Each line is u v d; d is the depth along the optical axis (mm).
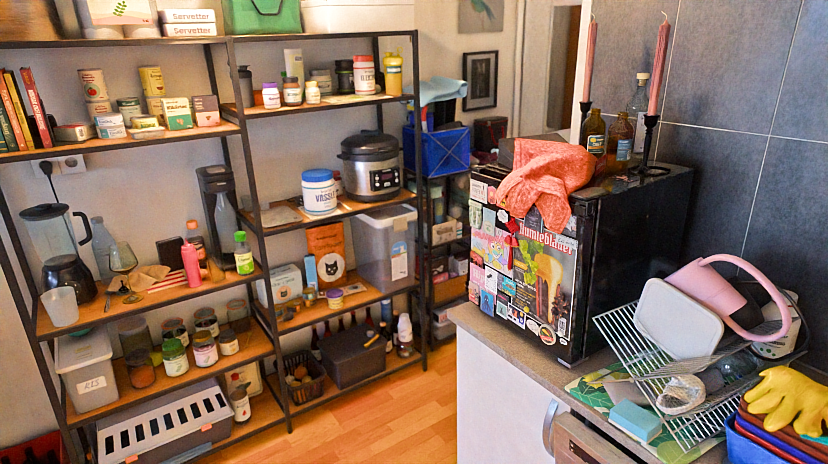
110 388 1976
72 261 1909
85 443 2288
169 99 1870
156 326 2342
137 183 2128
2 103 1577
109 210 2101
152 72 1929
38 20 1569
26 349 2089
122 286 2009
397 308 3118
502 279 1562
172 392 2190
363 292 2575
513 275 1521
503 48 2986
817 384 1027
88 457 2066
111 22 1682
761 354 1375
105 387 1962
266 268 2133
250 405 2505
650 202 1394
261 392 2588
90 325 1828
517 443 1616
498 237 1539
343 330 2817
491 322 1664
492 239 1566
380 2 2057
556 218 1294
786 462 1004
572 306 1349
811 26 1248
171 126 1895
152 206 2184
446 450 2331
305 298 2441
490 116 3027
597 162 1420
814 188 1314
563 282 1356
